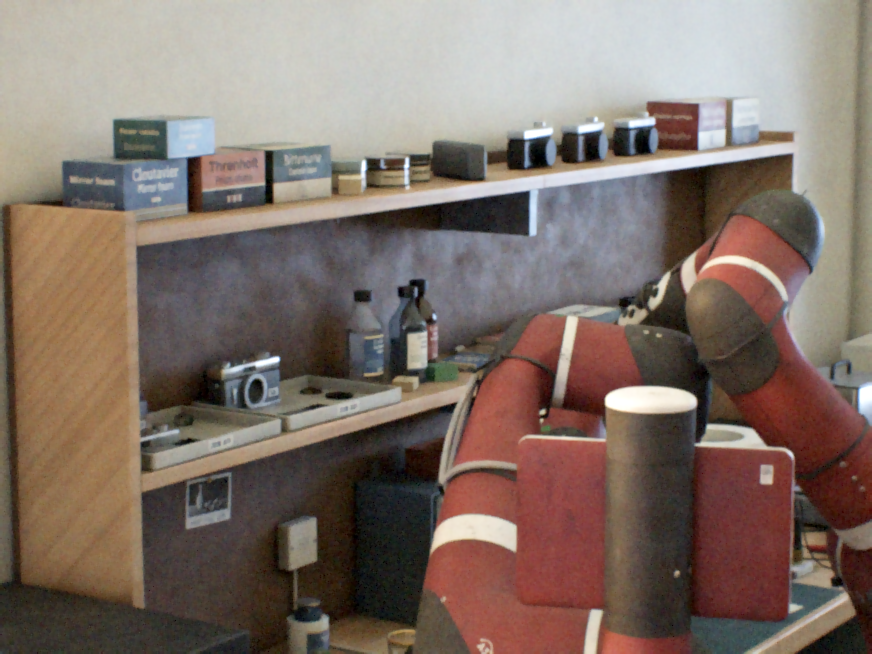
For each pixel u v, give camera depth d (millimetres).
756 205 2291
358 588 3342
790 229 2262
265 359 3017
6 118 2638
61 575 2666
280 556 3162
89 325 2584
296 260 3143
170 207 2685
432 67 3434
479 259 3576
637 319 2478
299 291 3156
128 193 2610
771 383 2199
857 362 4676
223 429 2857
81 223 2570
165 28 2875
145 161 2636
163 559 2944
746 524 1898
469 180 3229
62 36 2709
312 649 3078
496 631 1991
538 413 2226
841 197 4925
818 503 2259
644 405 1848
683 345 2263
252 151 2815
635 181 4025
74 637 2431
